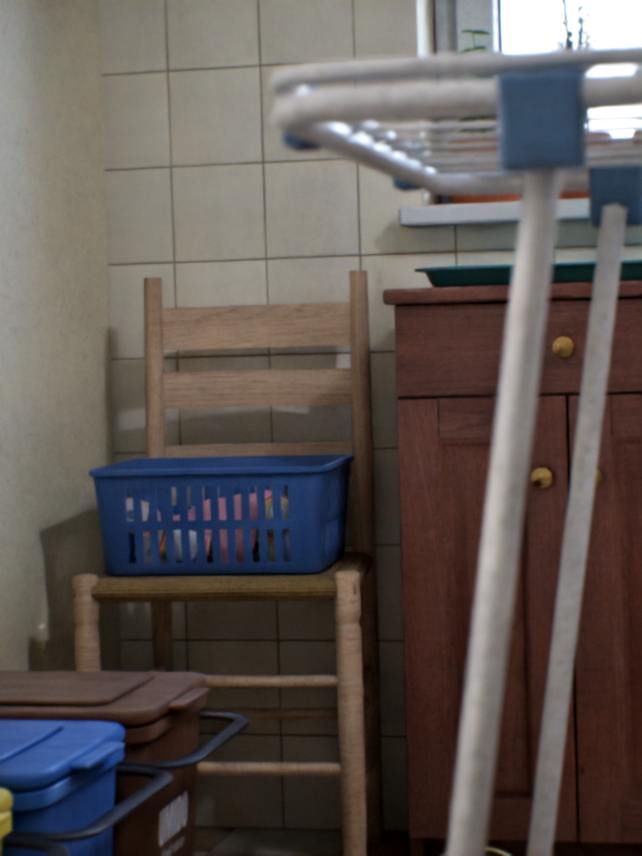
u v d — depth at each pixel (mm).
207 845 3216
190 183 3287
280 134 3251
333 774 2834
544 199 893
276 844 3209
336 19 3222
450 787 2914
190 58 3277
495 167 1348
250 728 3310
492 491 905
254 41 3252
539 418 2858
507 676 2889
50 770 1907
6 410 2890
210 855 3154
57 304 3096
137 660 3347
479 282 2884
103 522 2922
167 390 3210
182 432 3310
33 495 2985
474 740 910
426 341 2888
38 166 3030
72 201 3169
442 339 2883
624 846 2927
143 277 3312
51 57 3092
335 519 2995
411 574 2909
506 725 2892
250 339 3204
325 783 3288
